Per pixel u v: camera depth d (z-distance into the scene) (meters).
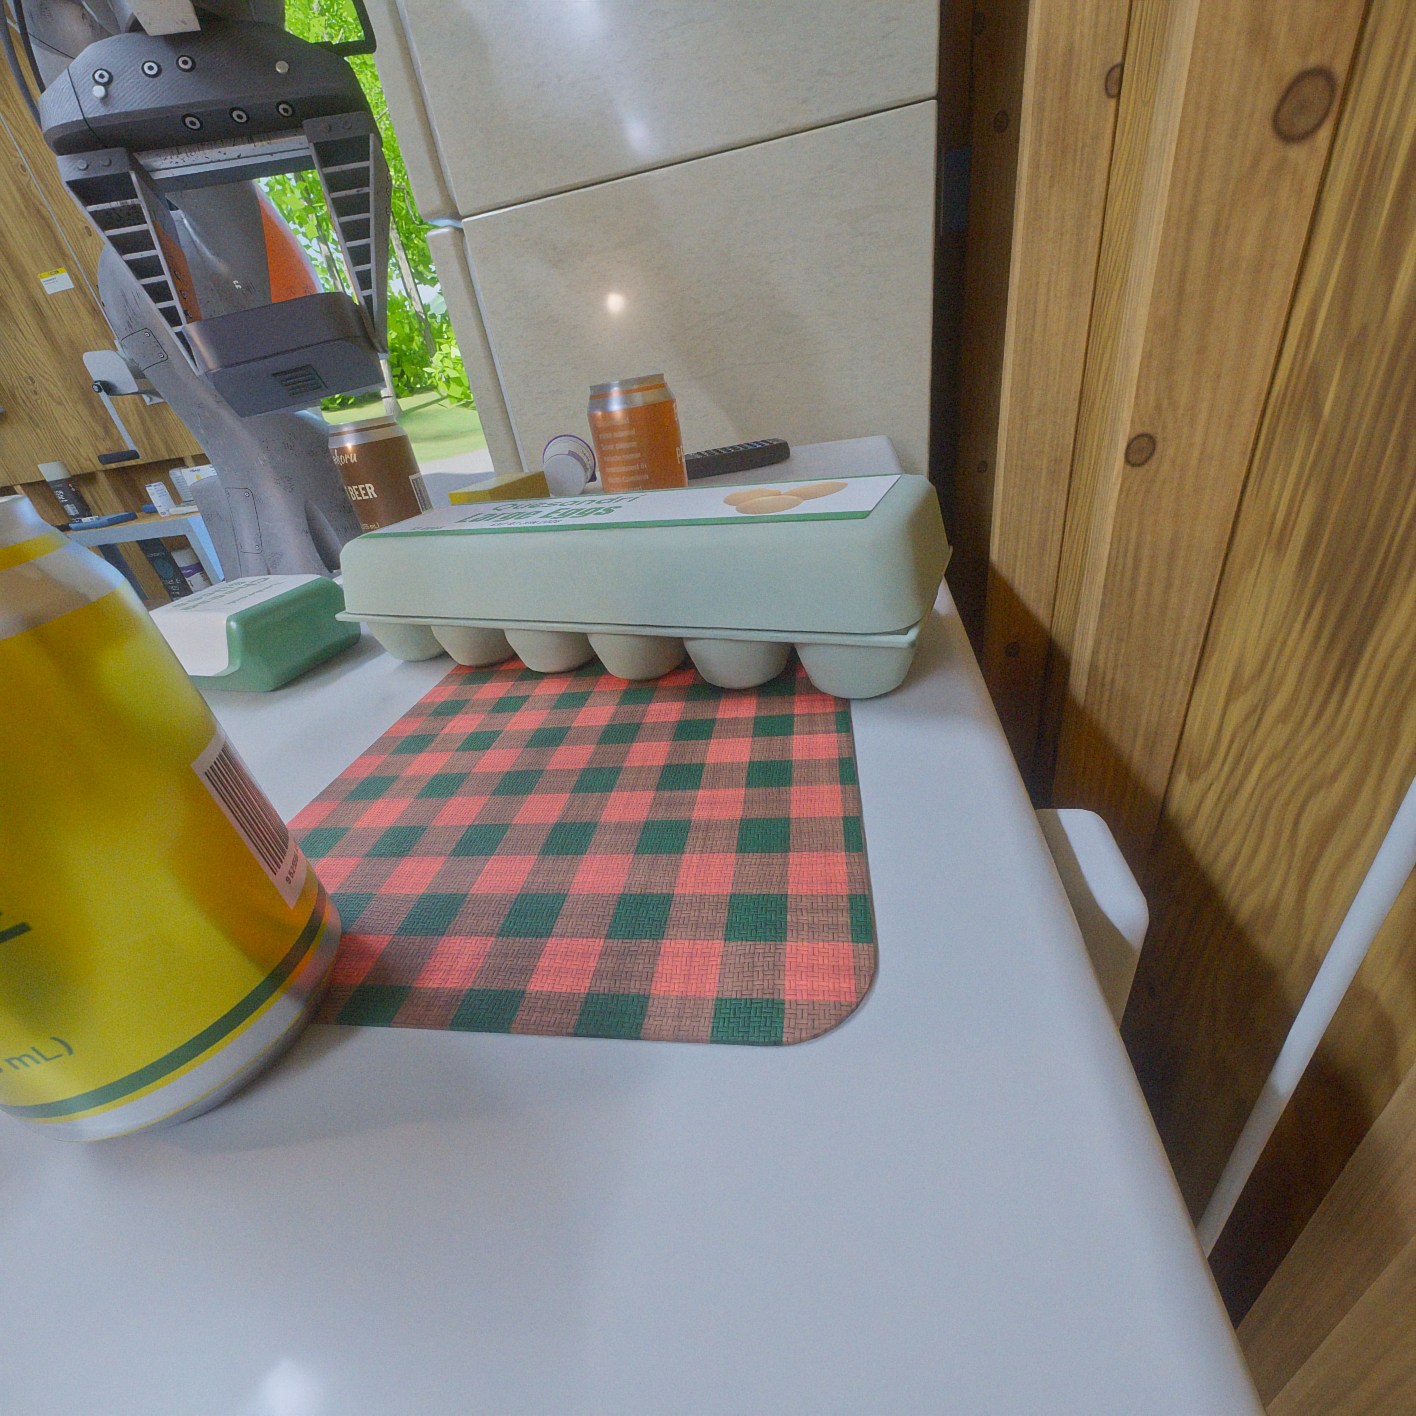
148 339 0.749
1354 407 0.364
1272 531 0.439
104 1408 0.098
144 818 0.112
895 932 0.152
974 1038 0.127
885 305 0.835
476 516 0.334
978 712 0.232
